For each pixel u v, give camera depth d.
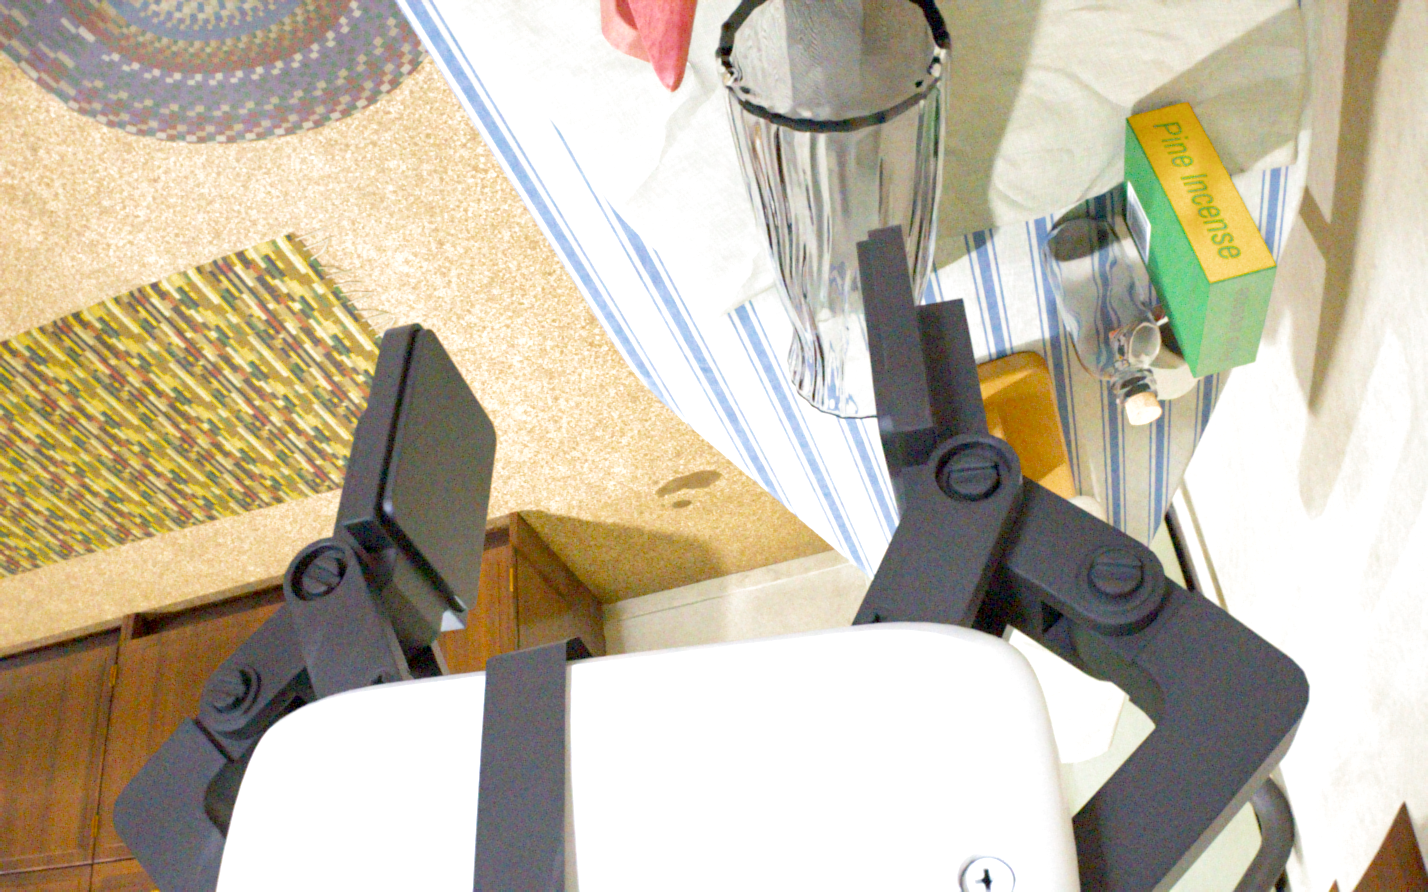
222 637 2.382
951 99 0.478
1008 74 0.468
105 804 2.260
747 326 0.589
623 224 0.522
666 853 0.116
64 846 2.237
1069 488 0.728
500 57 0.438
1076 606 0.136
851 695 0.123
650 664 0.133
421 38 0.429
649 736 0.126
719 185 0.507
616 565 2.553
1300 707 0.123
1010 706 0.119
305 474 2.146
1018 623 0.152
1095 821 0.122
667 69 0.272
